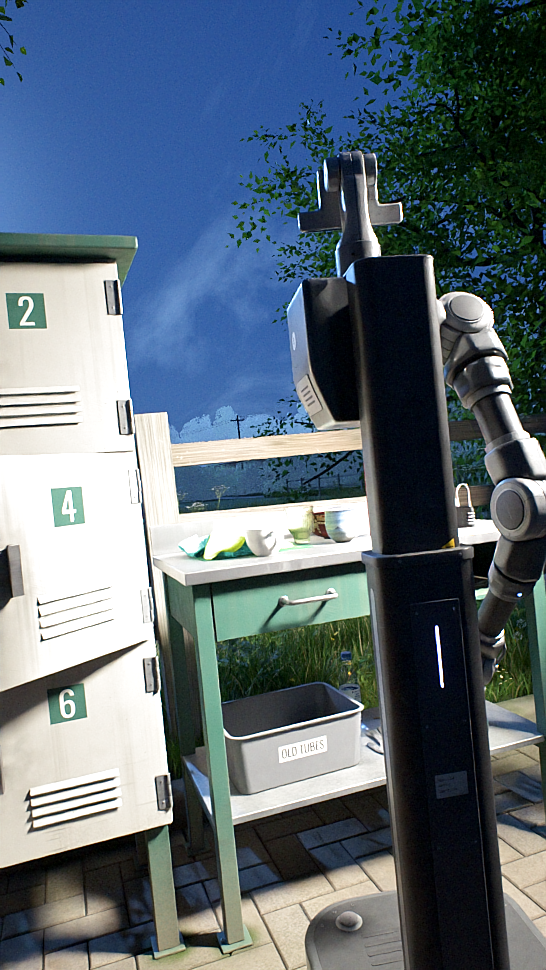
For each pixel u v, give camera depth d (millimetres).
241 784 1587
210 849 1869
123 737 1410
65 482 1268
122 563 1375
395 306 901
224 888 1467
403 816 905
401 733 897
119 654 1411
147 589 1427
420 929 901
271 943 1471
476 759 904
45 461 1233
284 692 1893
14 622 1154
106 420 1410
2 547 1145
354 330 935
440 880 895
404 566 887
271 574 1513
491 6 6781
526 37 7327
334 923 1162
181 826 2019
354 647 2867
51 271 1378
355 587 1581
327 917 1180
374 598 925
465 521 1815
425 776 892
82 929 1584
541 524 933
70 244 1336
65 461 1272
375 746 1780
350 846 1826
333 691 1857
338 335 981
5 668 1133
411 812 897
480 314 1065
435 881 895
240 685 2826
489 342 1041
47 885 1783
